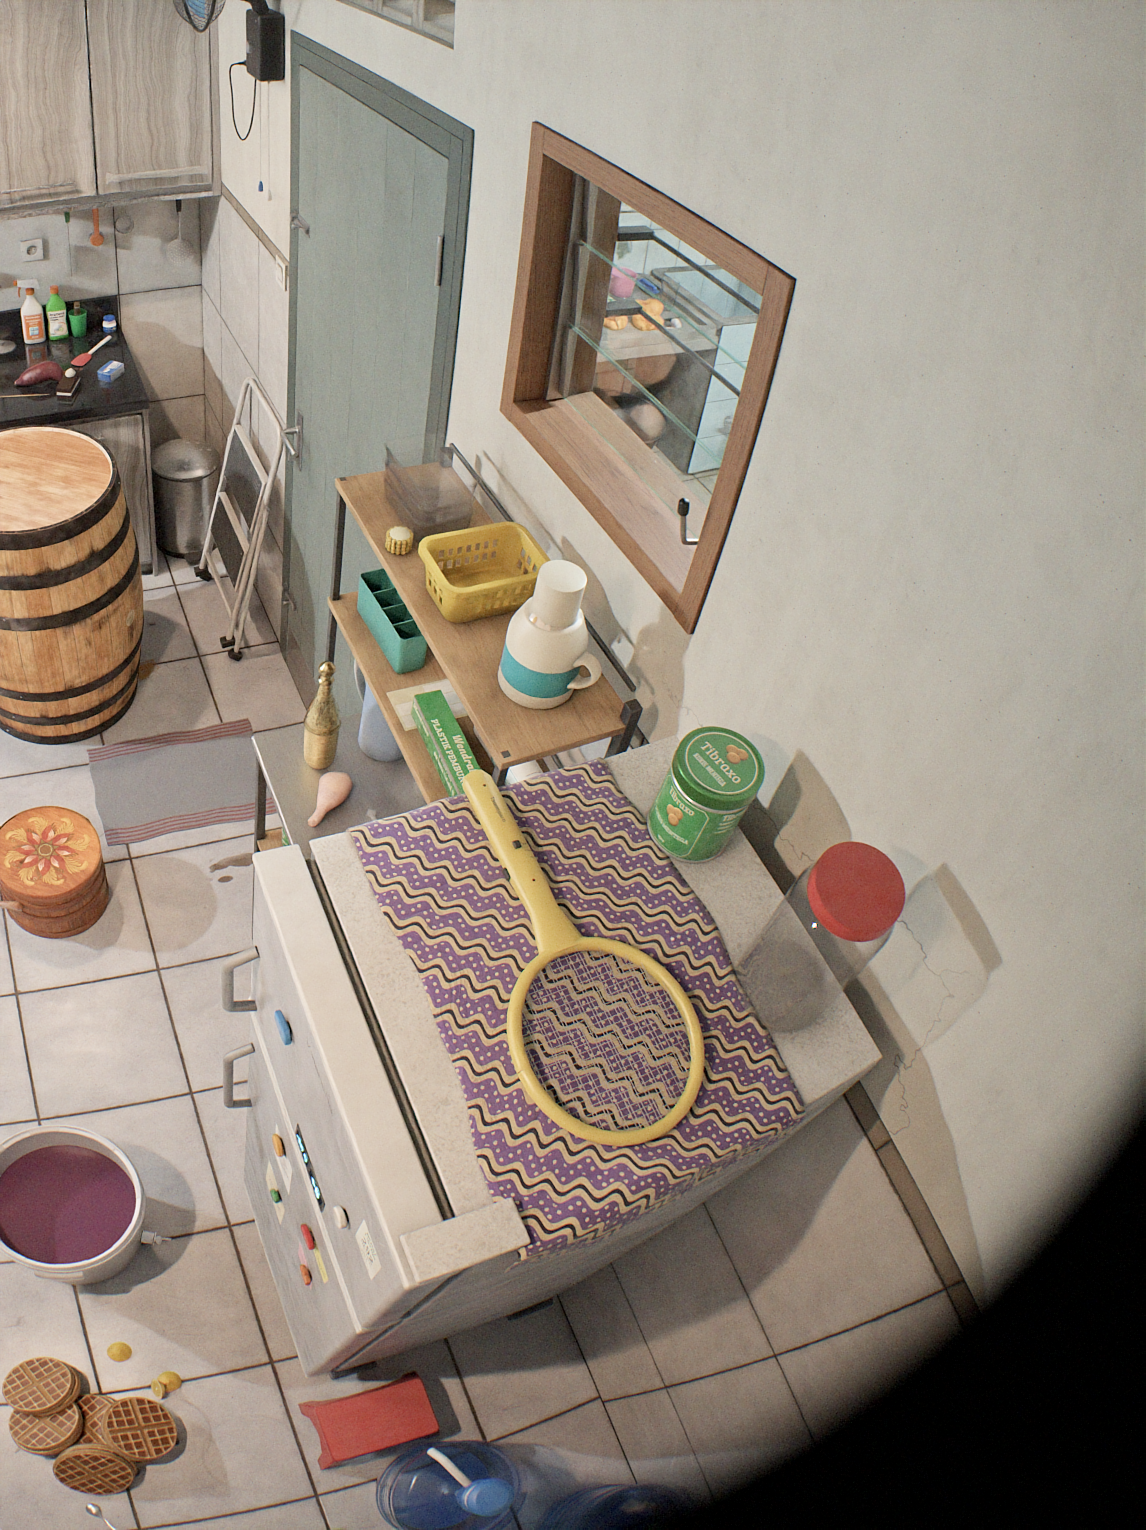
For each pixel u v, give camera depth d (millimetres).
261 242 3089
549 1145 791
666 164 1153
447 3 1763
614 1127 795
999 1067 664
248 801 3105
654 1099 813
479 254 1720
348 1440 1377
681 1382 1166
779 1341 925
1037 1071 607
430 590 1569
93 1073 2350
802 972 902
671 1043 863
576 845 1092
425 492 1804
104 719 3322
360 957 996
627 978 938
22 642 2972
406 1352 1657
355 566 2668
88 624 3004
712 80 1022
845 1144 895
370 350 2313
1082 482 613
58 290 3829
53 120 3182
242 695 3484
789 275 975
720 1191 1161
